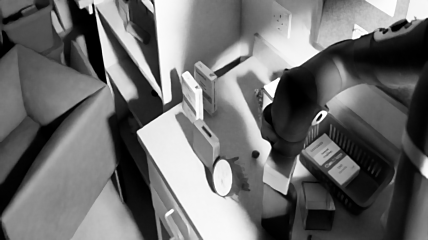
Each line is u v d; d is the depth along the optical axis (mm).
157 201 1445
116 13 2056
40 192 1568
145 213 2211
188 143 1358
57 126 1974
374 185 1175
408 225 515
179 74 1597
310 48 1376
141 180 2371
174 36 1509
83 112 1782
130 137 2434
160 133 1401
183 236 1283
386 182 1096
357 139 1216
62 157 1659
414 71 651
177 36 1518
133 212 2222
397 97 1104
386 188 1166
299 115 799
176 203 1249
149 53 1796
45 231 1632
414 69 649
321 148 1255
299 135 843
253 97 1488
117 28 1958
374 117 1209
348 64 819
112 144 1999
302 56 1424
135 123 2399
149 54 1791
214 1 1568
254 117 1417
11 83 2073
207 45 1634
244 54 1751
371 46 744
